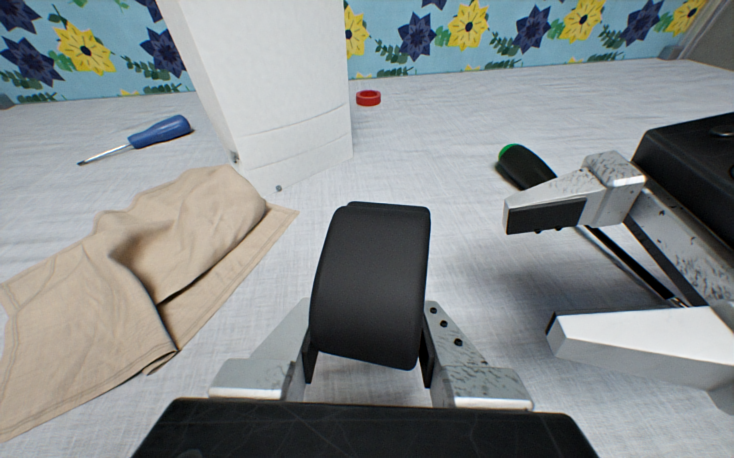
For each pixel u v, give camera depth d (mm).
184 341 202
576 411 164
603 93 525
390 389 176
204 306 223
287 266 251
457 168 357
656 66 633
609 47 648
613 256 246
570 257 247
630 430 157
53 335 209
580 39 627
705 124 91
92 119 518
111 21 509
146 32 526
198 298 228
